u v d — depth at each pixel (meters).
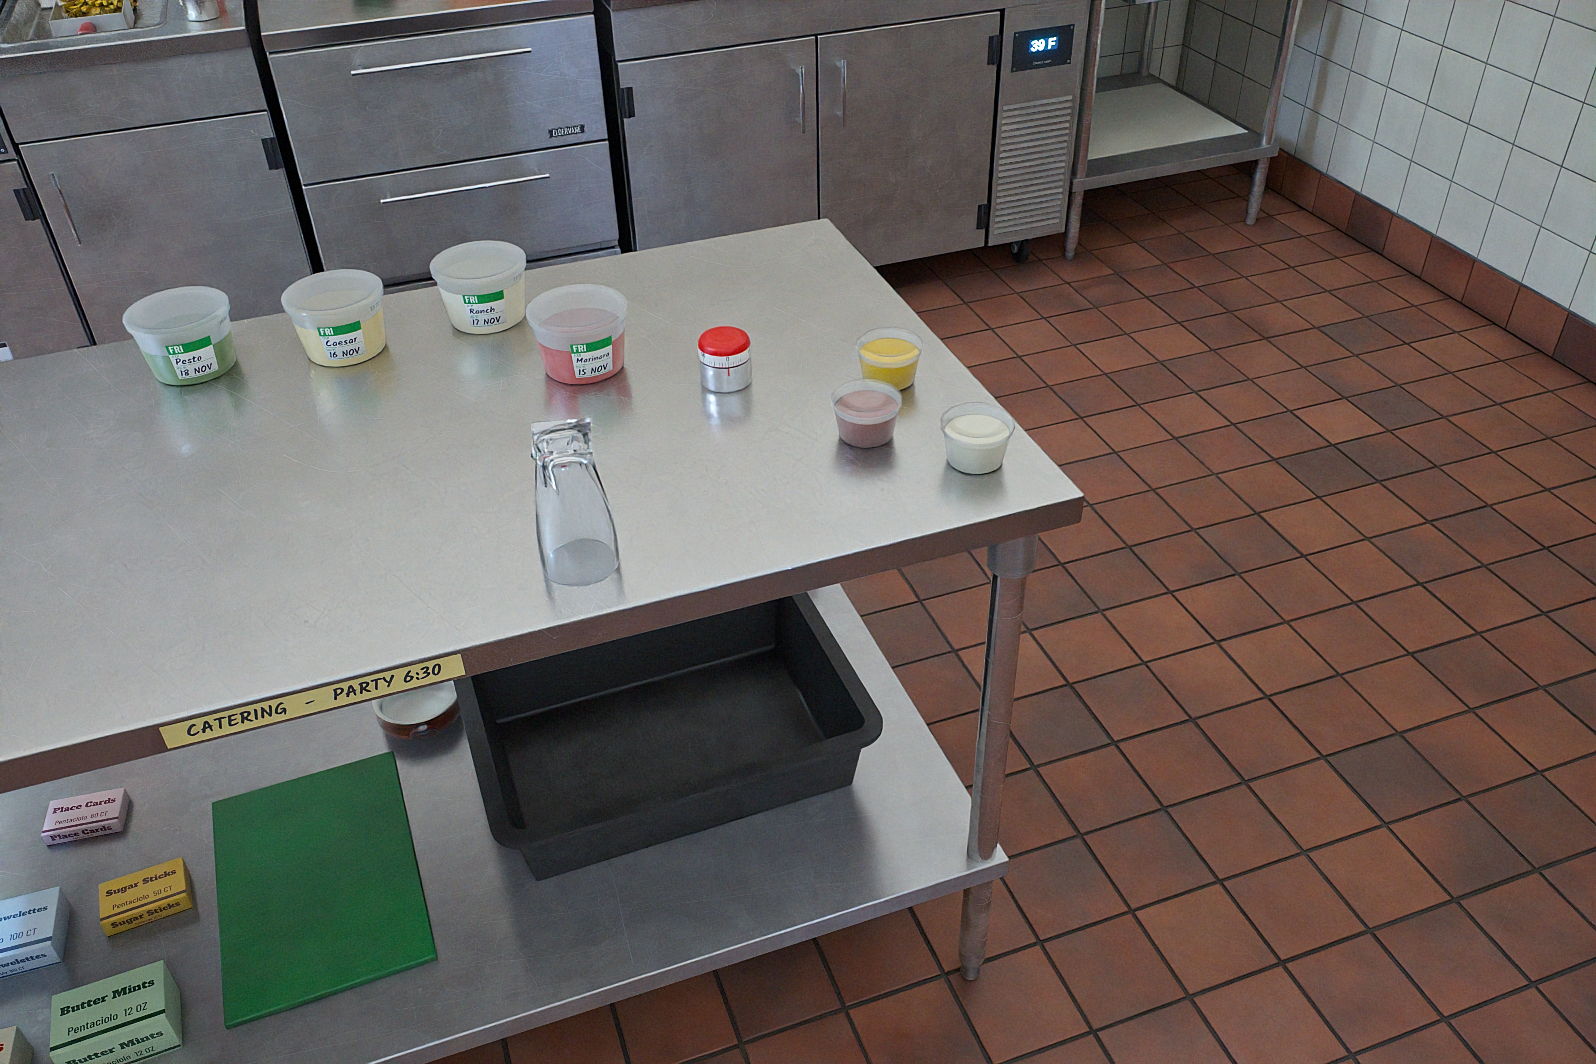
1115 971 1.935
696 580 1.263
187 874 1.754
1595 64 3.005
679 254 1.834
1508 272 3.368
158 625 1.229
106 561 1.309
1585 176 3.095
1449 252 3.528
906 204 3.418
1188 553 2.711
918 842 1.782
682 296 1.733
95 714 1.137
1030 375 3.292
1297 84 3.947
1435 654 2.454
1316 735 2.298
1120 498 2.875
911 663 2.474
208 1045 1.566
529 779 1.883
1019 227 3.585
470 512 1.360
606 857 1.760
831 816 1.822
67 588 1.276
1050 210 3.587
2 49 2.602
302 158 2.839
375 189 2.930
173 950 1.673
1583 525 2.753
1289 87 3.983
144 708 1.142
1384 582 2.623
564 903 1.716
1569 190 3.144
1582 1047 1.822
